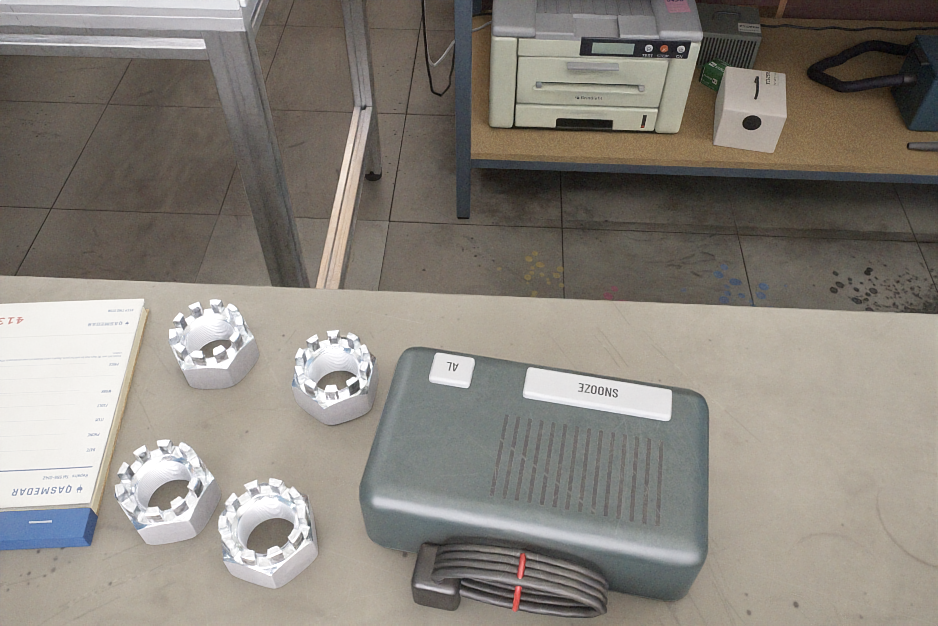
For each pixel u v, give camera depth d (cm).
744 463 47.3
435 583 39.4
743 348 52.5
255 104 93.5
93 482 45.3
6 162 204.2
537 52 163.9
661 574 38.5
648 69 165.4
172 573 43.2
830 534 44.5
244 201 195.0
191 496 43.4
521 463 39.9
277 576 41.5
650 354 52.3
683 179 199.4
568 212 192.2
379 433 41.4
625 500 38.7
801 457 47.5
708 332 53.4
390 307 54.8
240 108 95.2
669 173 176.7
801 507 45.5
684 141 177.5
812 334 53.2
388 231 188.5
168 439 48.4
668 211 192.3
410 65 230.1
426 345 52.8
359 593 42.5
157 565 43.5
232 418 49.3
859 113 183.6
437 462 40.0
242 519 43.0
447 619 41.7
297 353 48.2
